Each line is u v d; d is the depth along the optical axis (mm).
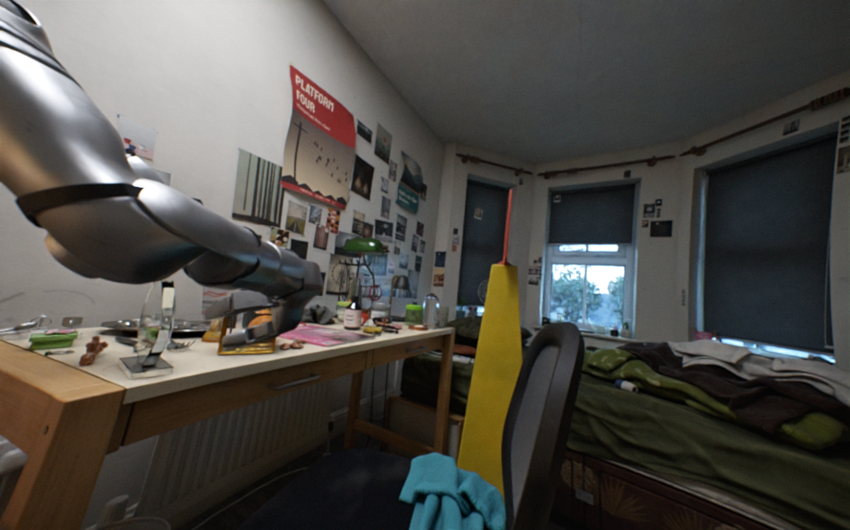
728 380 1270
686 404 1330
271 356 635
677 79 1941
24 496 397
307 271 402
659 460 1127
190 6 1129
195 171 1127
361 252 1652
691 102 2134
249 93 1284
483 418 962
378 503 598
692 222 2433
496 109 2302
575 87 2025
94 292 942
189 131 1112
